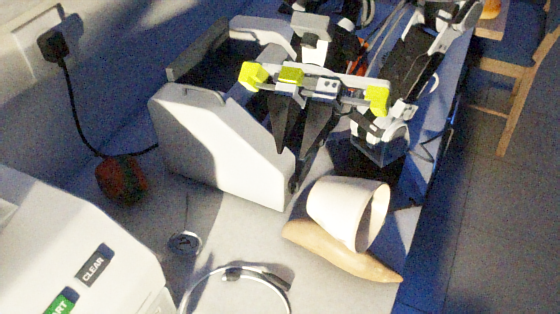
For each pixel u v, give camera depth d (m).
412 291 1.457
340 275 0.666
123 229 0.506
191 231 0.722
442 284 1.474
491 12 1.225
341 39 0.460
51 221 0.476
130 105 0.914
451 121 1.077
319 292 0.647
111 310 0.472
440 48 0.623
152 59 0.935
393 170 0.747
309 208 0.630
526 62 1.556
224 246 0.702
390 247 0.699
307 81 0.465
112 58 0.823
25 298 0.426
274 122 0.464
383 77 0.669
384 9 1.225
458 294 1.449
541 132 1.980
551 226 1.631
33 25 0.640
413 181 0.779
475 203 1.707
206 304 0.635
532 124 2.017
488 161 1.859
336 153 0.828
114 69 0.837
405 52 0.642
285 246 0.701
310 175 0.804
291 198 0.759
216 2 1.102
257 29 0.804
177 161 0.768
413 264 1.526
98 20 0.763
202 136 0.687
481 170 1.824
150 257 0.516
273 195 0.713
